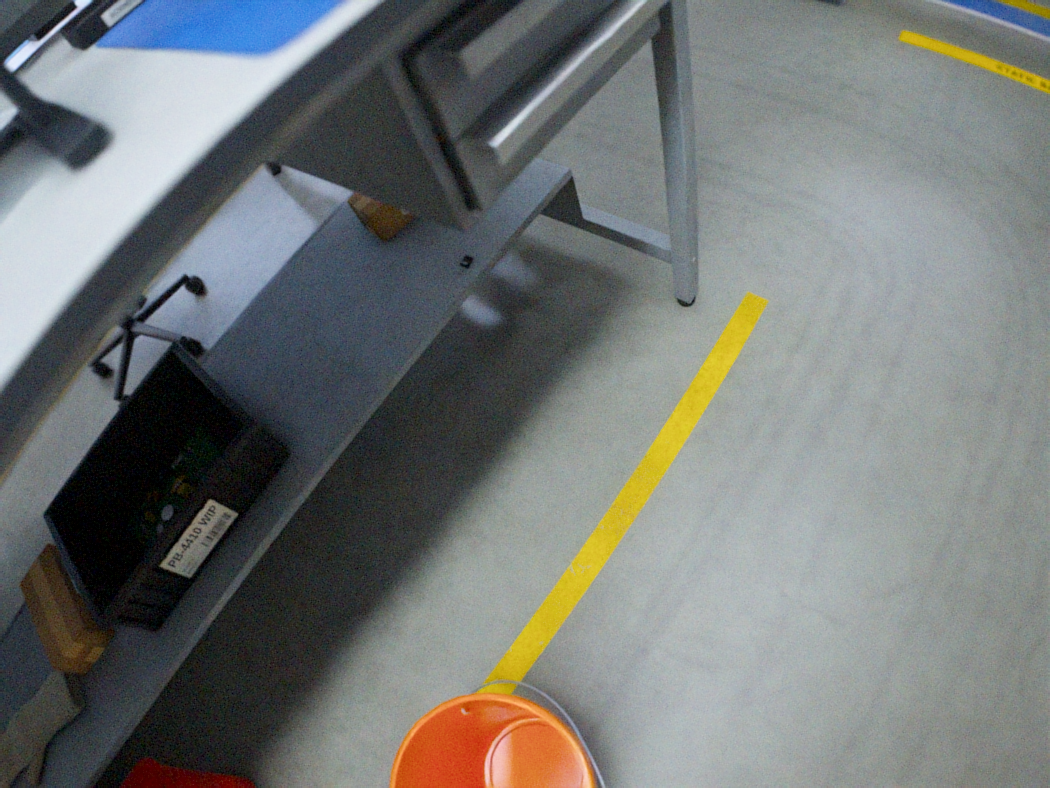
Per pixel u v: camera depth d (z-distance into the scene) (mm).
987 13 1404
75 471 873
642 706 862
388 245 1076
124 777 1002
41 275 259
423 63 415
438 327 960
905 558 845
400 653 1008
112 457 920
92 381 1648
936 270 1065
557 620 967
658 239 1091
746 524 955
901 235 1126
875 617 819
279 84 281
